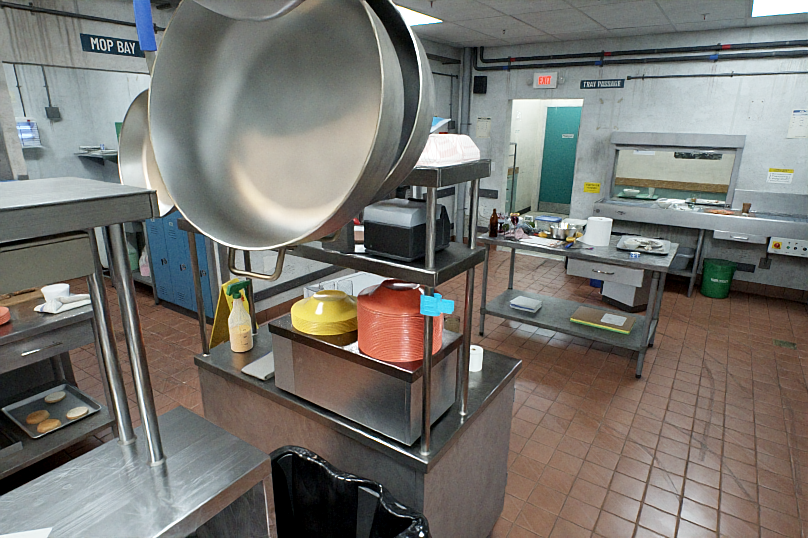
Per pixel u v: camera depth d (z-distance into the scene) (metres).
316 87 0.819
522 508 2.350
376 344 1.370
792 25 4.605
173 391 3.313
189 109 0.867
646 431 2.943
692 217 4.977
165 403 3.173
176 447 0.884
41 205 0.603
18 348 2.153
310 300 1.606
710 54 5.011
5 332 2.120
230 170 0.899
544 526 2.244
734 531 2.230
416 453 1.382
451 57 6.331
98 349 2.462
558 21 4.639
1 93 2.572
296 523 1.502
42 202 0.608
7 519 0.723
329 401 1.549
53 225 0.617
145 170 1.096
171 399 3.218
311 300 1.600
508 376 1.813
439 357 1.433
